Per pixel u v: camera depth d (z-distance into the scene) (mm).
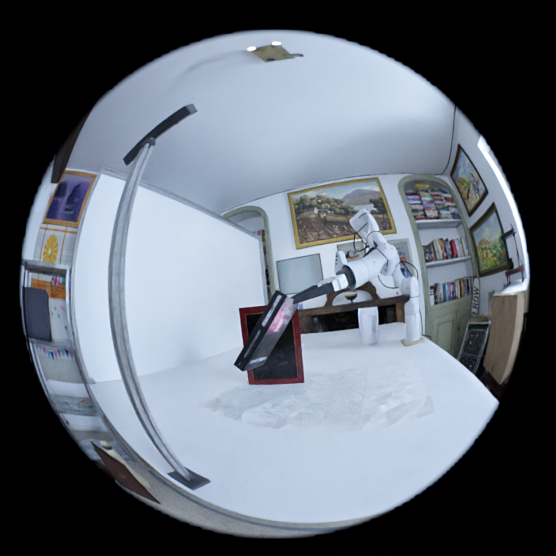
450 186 1394
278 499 110
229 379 797
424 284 1673
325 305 2044
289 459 248
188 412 454
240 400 572
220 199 2426
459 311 1433
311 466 212
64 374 382
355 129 1206
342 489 109
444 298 1643
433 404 248
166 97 524
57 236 529
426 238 1914
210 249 1435
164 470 134
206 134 1206
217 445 298
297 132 1338
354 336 1428
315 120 1159
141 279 861
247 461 244
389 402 379
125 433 205
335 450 252
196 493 90
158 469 126
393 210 1856
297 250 2290
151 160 1280
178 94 559
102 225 608
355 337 1383
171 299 1045
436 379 361
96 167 804
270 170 1942
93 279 566
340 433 314
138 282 840
